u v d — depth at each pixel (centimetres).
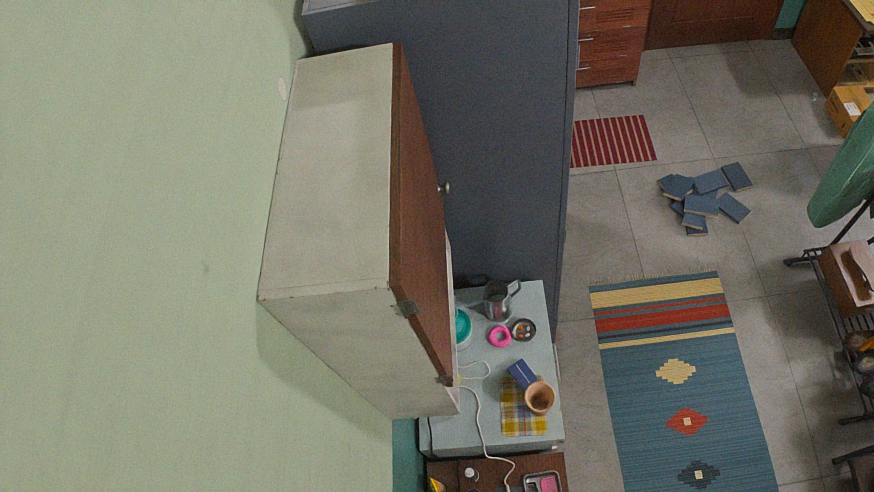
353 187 76.6
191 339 53.5
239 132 70.0
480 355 170.2
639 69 340.6
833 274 224.5
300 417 78.6
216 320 59.0
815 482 200.7
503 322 174.8
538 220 154.9
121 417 41.2
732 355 236.3
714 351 239.0
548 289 195.5
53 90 37.4
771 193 276.8
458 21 95.6
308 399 82.8
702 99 319.0
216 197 62.3
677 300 255.3
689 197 275.3
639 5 278.6
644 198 289.1
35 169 35.2
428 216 101.2
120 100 45.8
